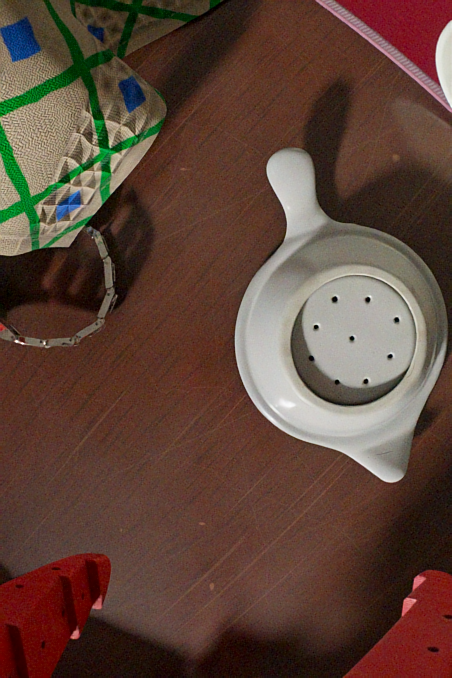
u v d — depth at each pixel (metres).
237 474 0.217
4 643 0.069
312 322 0.193
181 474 0.219
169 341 0.215
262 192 0.209
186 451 0.218
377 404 0.189
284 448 0.215
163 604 0.223
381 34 0.198
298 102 0.206
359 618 0.217
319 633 0.219
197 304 0.214
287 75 0.205
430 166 0.203
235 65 0.207
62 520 0.224
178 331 0.215
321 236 0.203
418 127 0.203
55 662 0.083
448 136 0.202
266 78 0.206
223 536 0.219
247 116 0.208
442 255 0.205
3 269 0.219
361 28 0.199
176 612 0.223
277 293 0.197
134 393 0.218
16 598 0.080
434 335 0.194
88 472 0.221
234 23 0.205
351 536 0.215
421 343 0.187
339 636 0.218
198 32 0.207
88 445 0.221
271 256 0.207
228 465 0.217
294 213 0.202
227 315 0.213
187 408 0.217
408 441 0.205
